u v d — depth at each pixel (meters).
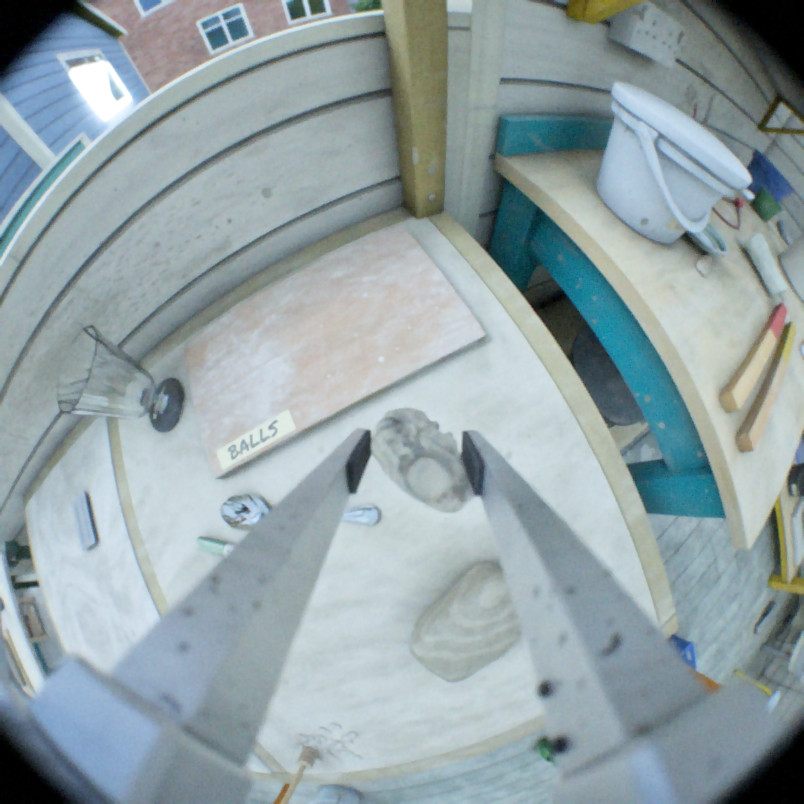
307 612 0.228
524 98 0.212
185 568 0.243
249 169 0.201
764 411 0.161
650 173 0.168
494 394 0.265
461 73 0.171
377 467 0.257
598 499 0.233
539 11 0.086
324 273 0.298
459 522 0.241
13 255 0.082
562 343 0.898
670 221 0.199
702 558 0.799
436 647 0.170
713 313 0.216
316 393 0.265
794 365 0.182
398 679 0.205
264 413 0.265
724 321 0.212
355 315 0.281
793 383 0.177
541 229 0.361
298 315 0.287
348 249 0.304
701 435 0.210
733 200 0.279
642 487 0.368
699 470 0.250
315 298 0.291
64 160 0.336
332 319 0.282
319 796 0.538
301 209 0.278
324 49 0.116
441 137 0.217
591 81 0.179
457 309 0.275
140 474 0.273
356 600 0.229
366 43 0.121
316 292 0.292
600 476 0.238
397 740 0.181
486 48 0.141
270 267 0.326
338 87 0.158
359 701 0.199
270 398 0.268
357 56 0.132
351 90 0.166
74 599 0.229
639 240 0.244
